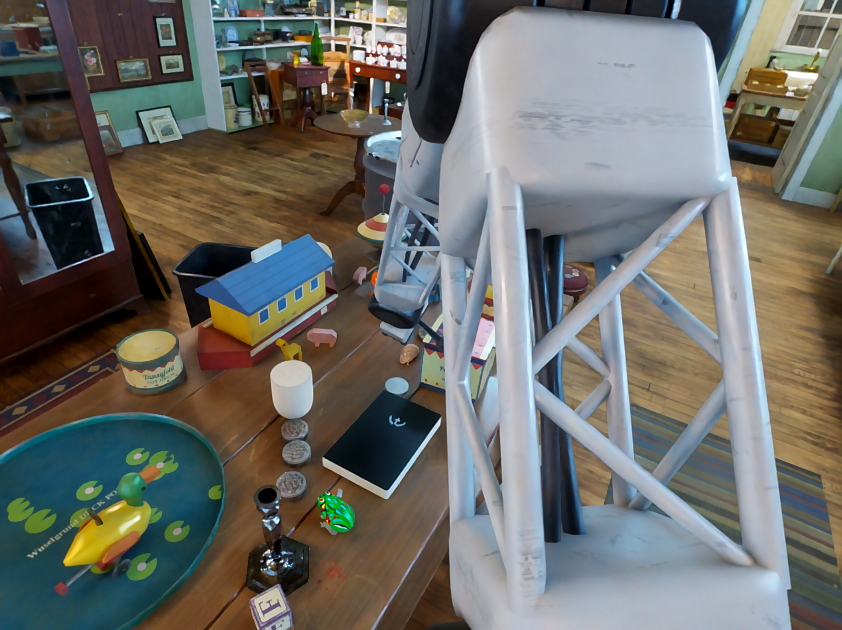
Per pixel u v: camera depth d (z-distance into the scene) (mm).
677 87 174
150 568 723
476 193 176
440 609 1426
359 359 1174
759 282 3351
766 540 155
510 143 164
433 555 1357
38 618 655
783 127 6165
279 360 1149
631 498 236
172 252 3111
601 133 167
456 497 226
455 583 206
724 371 171
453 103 202
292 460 892
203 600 695
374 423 970
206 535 773
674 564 156
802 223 4415
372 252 1614
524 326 155
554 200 173
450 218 215
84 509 793
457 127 200
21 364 2156
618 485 238
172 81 5043
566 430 157
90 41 4269
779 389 2388
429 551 1366
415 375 1140
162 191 3949
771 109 8089
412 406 1017
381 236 1505
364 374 1131
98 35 4309
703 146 172
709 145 172
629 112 170
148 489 834
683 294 3128
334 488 869
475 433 206
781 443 2081
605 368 247
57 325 2164
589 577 149
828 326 2925
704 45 180
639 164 167
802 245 3973
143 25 4611
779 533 155
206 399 1027
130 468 866
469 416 215
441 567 1532
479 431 207
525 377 153
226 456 909
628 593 144
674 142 170
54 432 909
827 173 4723
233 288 1064
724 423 2161
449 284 242
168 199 3820
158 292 2665
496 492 180
